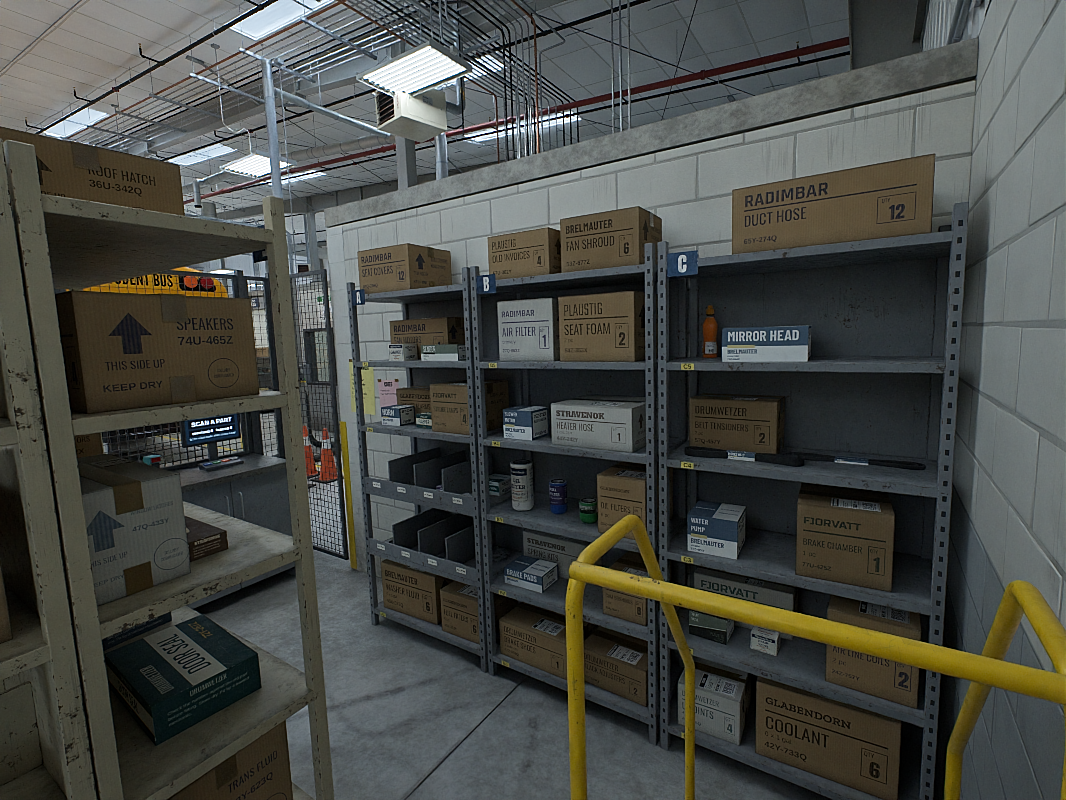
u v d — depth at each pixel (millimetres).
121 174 1293
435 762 2237
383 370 3698
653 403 2114
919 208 1592
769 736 2049
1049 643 537
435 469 3102
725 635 2153
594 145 2621
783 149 2163
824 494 1973
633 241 2160
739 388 2351
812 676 1946
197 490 3411
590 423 2331
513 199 2926
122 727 1255
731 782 2091
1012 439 1163
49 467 927
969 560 1587
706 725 2188
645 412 2336
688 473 2545
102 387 1015
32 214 882
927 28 4150
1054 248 945
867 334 2059
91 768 976
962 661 510
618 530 874
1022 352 1118
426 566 2990
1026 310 1099
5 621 929
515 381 3013
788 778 1986
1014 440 1147
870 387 2073
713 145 2310
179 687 1245
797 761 2004
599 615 2414
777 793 2035
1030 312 1070
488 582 2732
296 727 2466
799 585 1885
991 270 1451
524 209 2893
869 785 1882
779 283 2212
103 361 1015
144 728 1234
